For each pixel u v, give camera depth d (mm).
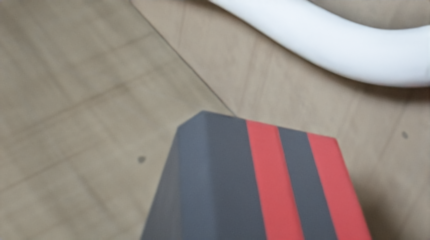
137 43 154
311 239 62
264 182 67
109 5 160
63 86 143
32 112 137
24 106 138
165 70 151
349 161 102
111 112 141
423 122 90
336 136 103
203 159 67
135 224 127
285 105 109
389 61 81
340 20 90
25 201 125
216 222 60
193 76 152
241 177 66
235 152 69
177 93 148
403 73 80
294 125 109
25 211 123
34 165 130
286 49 104
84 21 155
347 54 86
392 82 83
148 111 143
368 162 100
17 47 147
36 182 128
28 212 123
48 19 154
